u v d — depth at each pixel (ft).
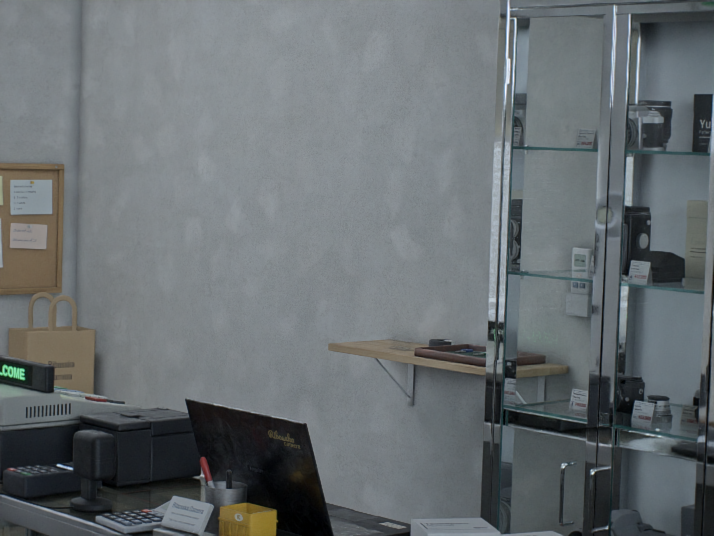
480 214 14.427
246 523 9.738
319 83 15.831
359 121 15.459
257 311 16.541
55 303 17.920
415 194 14.972
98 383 18.475
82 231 18.626
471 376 14.543
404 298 15.099
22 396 11.631
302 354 16.086
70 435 11.862
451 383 14.713
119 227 18.134
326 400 15.861
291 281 16.175
